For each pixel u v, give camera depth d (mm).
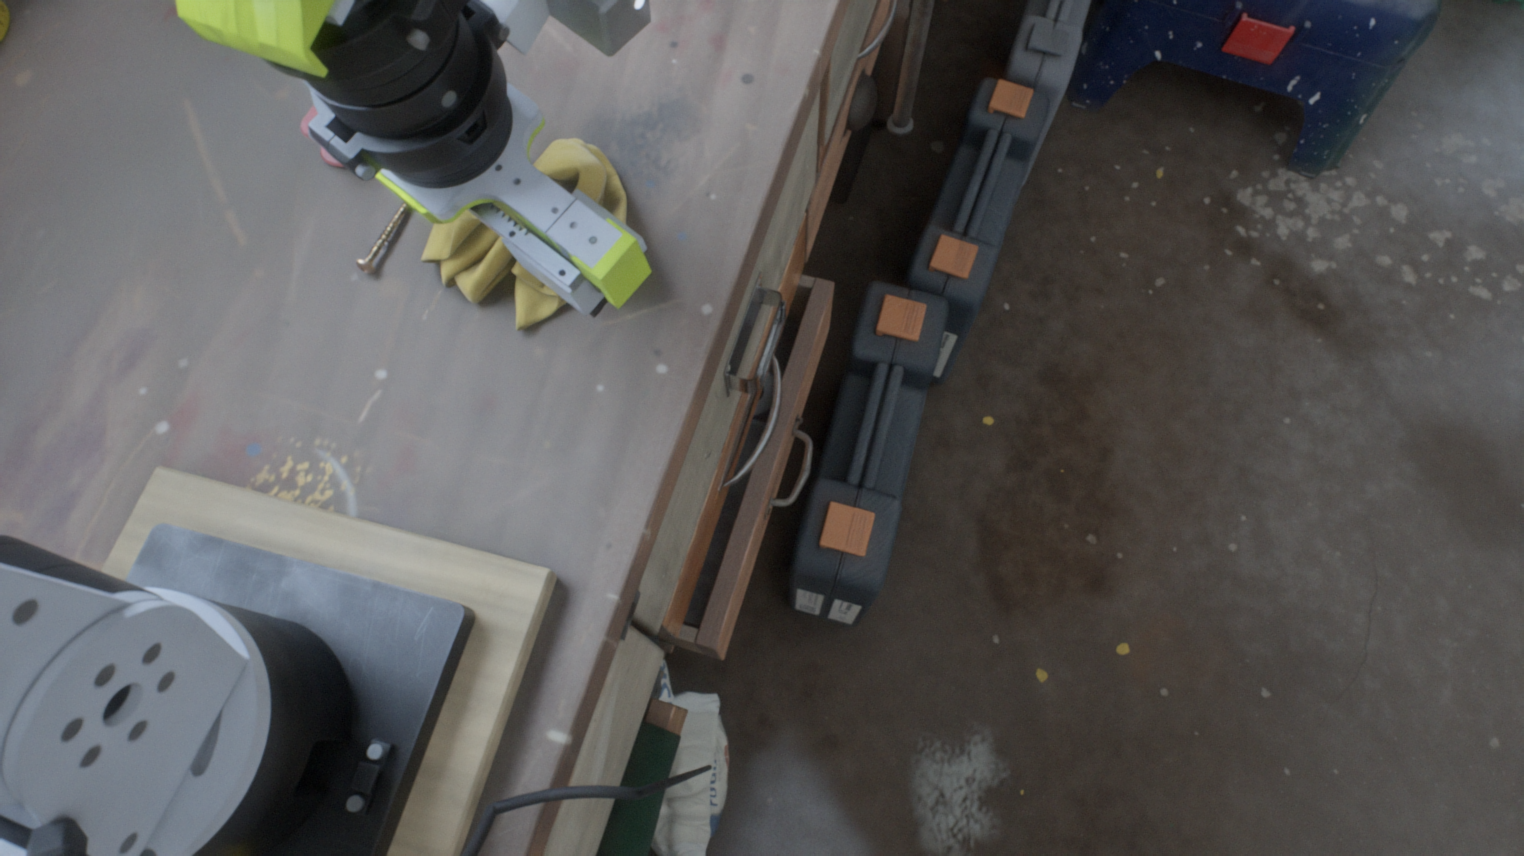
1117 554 1292
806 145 631
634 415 426
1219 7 1322
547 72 495
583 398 428
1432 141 1552
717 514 731
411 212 463
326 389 428
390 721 349
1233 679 1234
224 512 393
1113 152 1535
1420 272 1461
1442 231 1489
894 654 1239
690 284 451
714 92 492
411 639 360
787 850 1152
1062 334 1413
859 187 1504
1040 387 1381
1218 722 1214
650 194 469
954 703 1218
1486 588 1282
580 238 338
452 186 343
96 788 239
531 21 334
